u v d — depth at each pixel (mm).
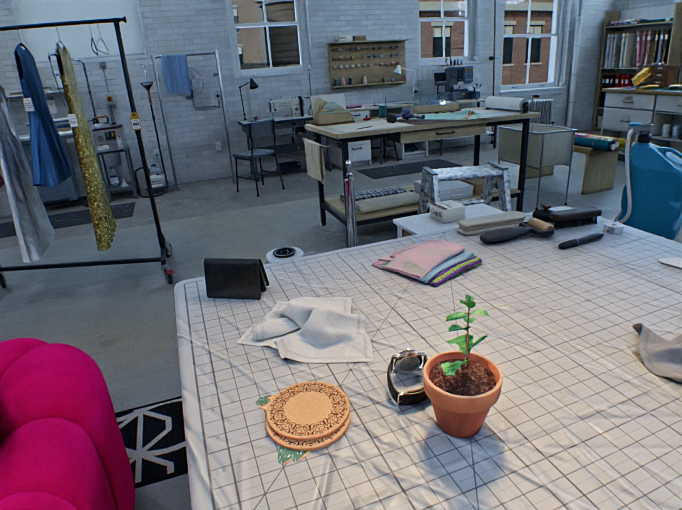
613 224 1032
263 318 729
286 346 668
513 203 4406
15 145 2843
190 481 465
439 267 862
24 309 2937
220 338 714
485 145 7478
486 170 2484
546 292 782
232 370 634
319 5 6065
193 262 3517
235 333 725
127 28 5426
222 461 482
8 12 4908
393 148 6604
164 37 5561
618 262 874
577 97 8093
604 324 676
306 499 432
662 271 824
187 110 5947
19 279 3423
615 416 500
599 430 484
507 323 699
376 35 6470
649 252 907
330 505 424
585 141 4423
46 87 5153
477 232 1064
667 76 5527
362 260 967
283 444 494
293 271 937
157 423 1869
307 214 4492
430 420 519
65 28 5198
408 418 525
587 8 7534
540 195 4605
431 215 1666
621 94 5603
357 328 705
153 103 5775
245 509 425
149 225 4506
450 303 770
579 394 539
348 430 514
